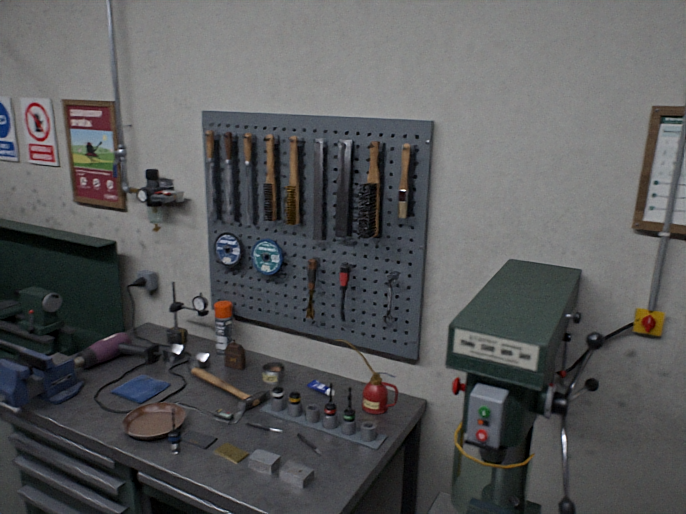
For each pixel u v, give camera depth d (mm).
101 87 2208
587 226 1489
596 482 1647
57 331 2219
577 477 1671
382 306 1808
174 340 2174
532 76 1464
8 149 2562
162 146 2132
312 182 1820
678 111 1310
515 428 1146
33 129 2445
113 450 1564
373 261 1784
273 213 1877
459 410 1804
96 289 2393
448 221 1668
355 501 1416
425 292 1759
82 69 2234
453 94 1571
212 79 1947
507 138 1531
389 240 1739
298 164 1828
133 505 1645
